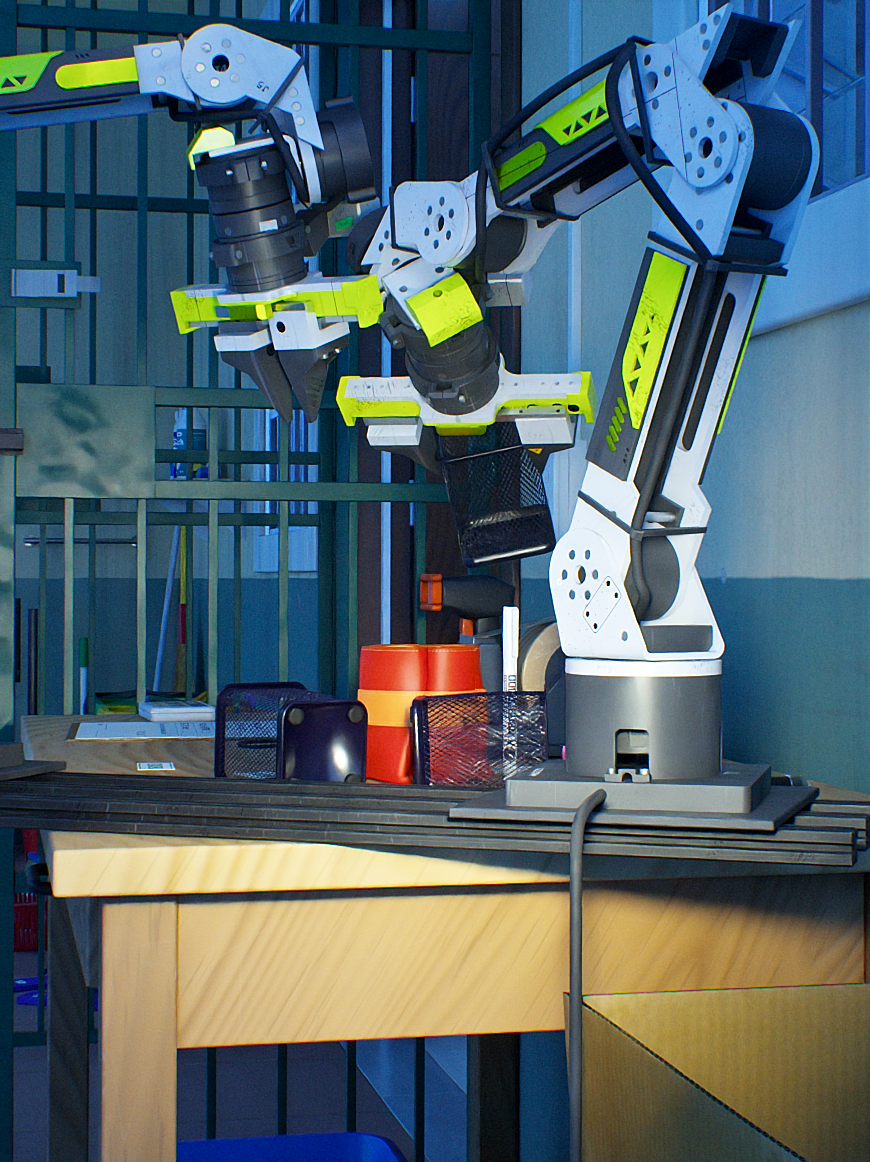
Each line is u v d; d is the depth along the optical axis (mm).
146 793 1310
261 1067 3700
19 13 2547
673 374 1216
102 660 6853
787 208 1156
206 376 6331
